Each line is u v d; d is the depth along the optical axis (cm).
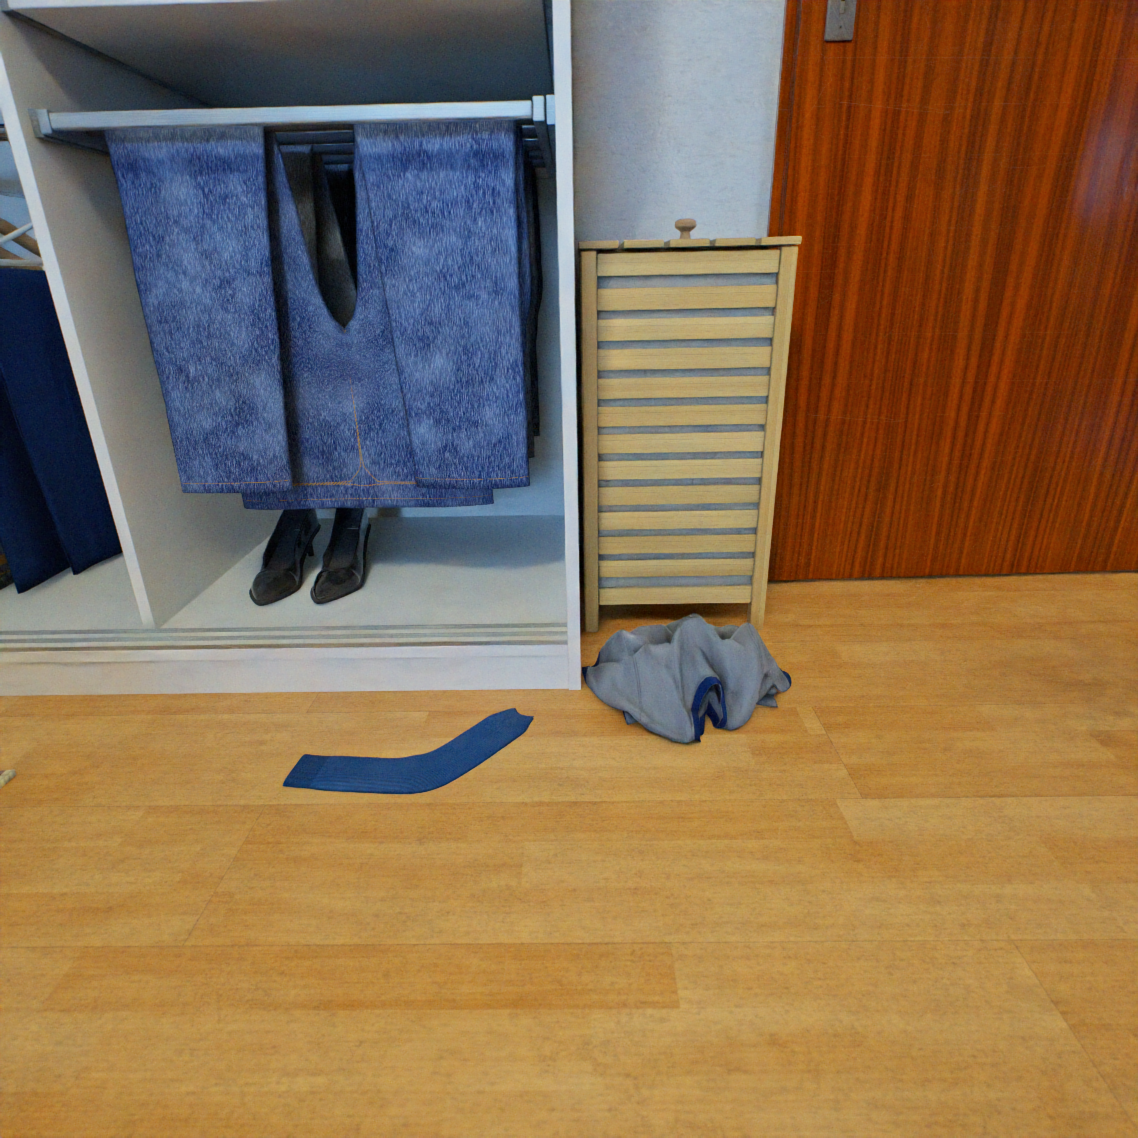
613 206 138.3
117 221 101.7
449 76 111.2
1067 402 128.2
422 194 92.3
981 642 116.6
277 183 95.1
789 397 126.5
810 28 106.0
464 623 109.8
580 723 97.6
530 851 75.9
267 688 106.4
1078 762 87.8
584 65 129.6
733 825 78.9
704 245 99.1
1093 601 130.1
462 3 82.3
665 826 79.0
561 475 156.7
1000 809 80.4
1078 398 127.9
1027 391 127.2
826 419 128.2
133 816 82.2
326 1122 51.7
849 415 128.0
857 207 115.3
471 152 90.8
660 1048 56.2
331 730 97.3
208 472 104.8
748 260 100.6
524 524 154.0
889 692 103.3
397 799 84.0
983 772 86.4
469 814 81.4
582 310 102.9
